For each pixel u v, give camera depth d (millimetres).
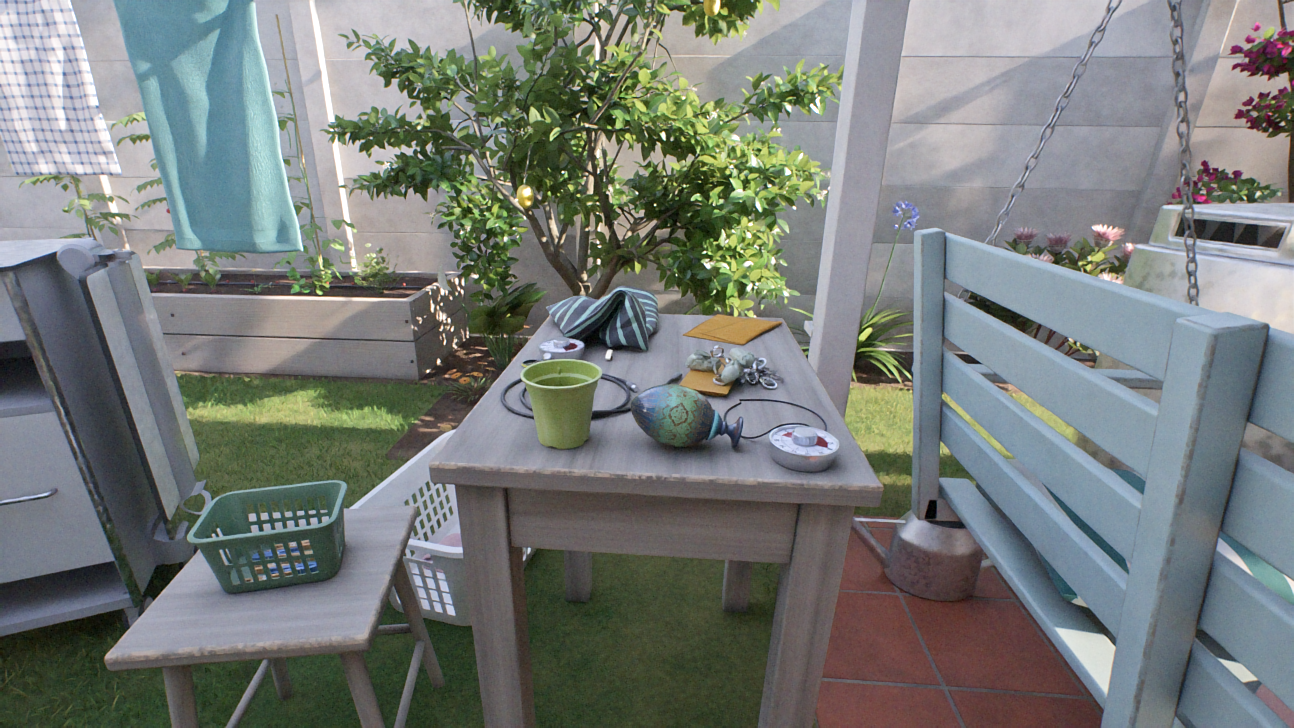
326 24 3117
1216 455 473
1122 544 629
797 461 644
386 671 1299
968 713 1209
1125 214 3123
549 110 1966
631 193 2369
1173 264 1314
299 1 3045
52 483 1202
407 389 2854
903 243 3285
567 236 3437
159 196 3553
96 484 1243
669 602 1514
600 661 1334
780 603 753
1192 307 510
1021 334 798
